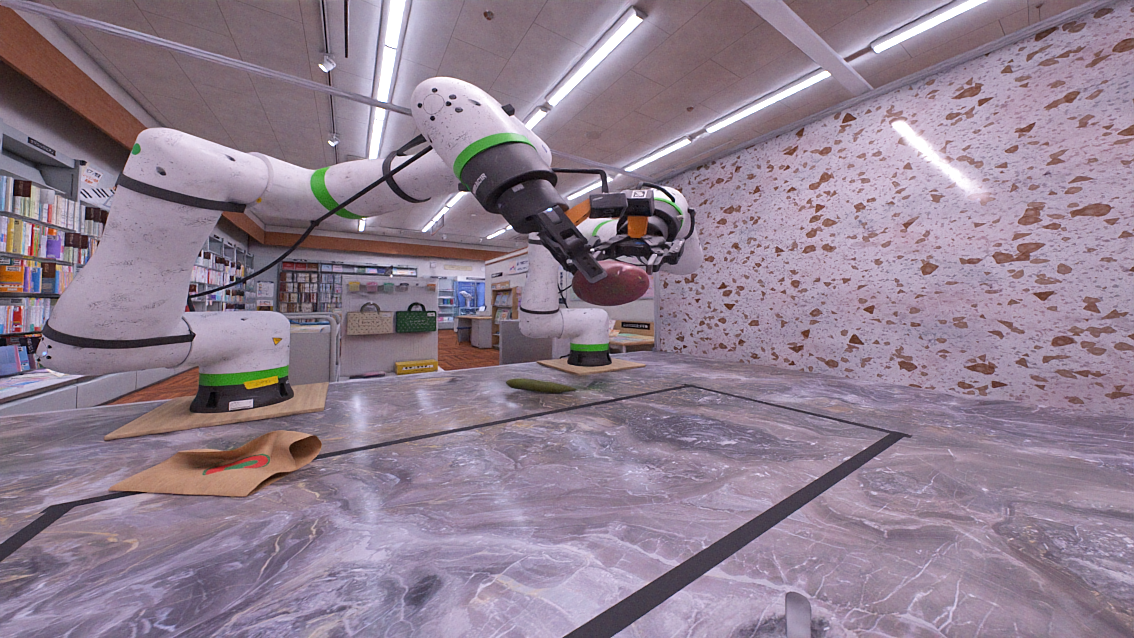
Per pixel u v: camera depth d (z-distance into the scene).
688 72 3.016
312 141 4.277
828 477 0.423
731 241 1.316
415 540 0.311
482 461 0.468
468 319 7.368
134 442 0.534
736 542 0.307
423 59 2.853
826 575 0.270
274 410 0.669
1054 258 0.716
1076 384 0.691
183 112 3.631
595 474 0.431
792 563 0.282
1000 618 0.233
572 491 0.392
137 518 0.343
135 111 3.416
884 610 0.239
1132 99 0.648
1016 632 0.223
